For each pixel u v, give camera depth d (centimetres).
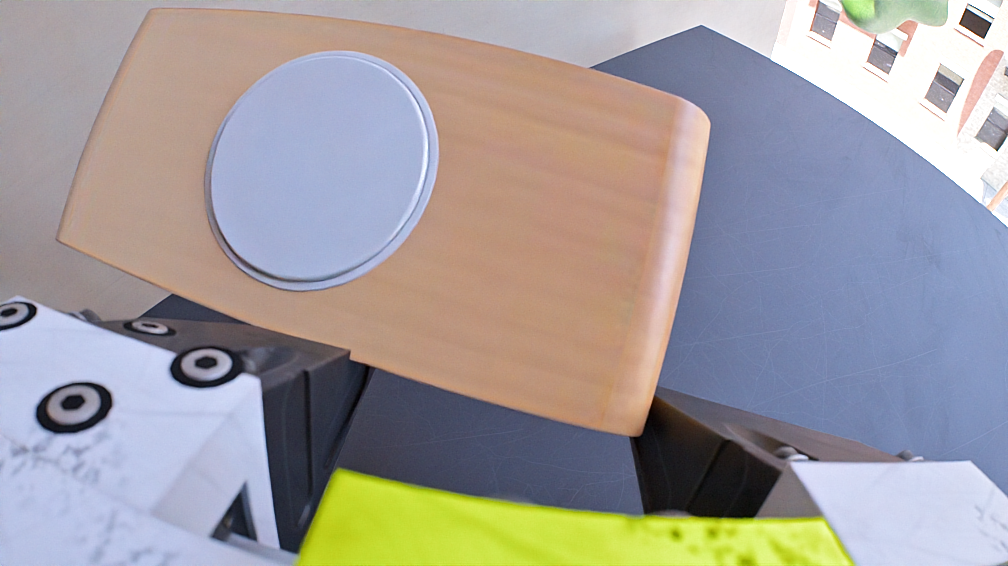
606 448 30.8
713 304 36.7
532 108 8.5
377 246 8.1
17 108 26.5
